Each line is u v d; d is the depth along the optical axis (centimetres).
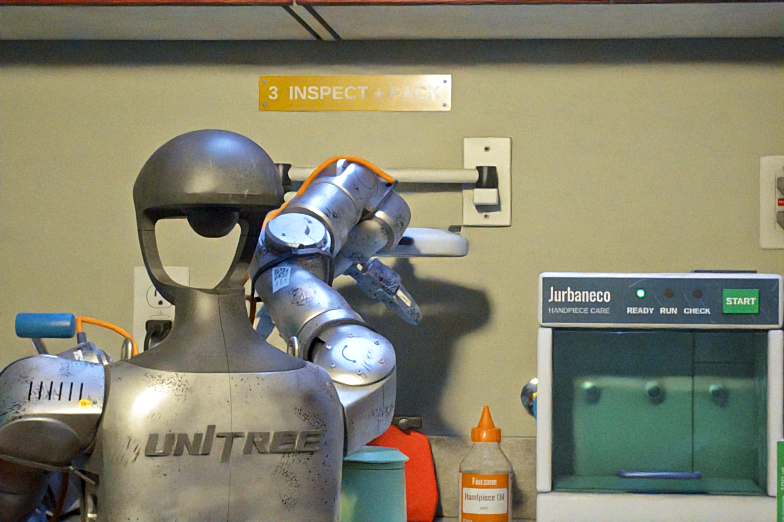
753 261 249.4
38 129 257.7
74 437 163.9
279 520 166.5
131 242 256.4
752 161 249.6
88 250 256.9
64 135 257.4
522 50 252.4
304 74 254.8
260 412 166.0
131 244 256.4
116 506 162.5
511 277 252.1
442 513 250.6
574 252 251.4
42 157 257.6
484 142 251.4
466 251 226.0
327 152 254.4
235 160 166.4
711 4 220.5
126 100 256.8
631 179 250.9
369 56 254.1
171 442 162.7
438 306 252.8
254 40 255.4
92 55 257.2
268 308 185.9
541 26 239.1
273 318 185.3
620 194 251.0
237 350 167.1
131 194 256.5
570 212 251.5
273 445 166.0
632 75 251.1
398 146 253.6
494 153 251.3
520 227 252.1
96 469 164.9
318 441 167.9
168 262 256.0
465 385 252.4
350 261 204.9
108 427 162.9
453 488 250.5
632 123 251.0
